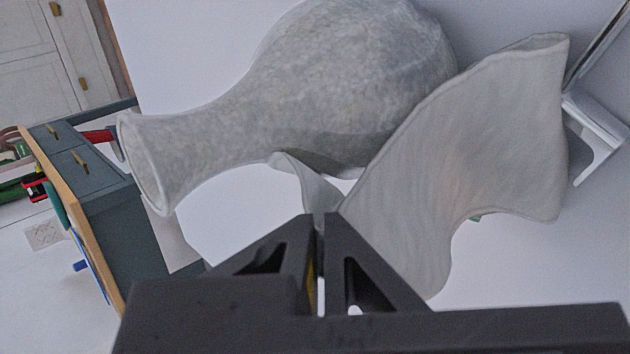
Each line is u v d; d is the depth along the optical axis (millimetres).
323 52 153
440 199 183
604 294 181
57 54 3052
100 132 2119
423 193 174
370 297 121
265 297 83
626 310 177
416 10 169
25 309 1431
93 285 1492
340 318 79
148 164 159
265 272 114
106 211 1182
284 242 115
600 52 138
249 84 158
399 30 160
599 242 174
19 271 1633
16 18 2868
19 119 3025
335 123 156
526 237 201
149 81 542
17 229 1928
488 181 185
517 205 181
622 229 165
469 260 235
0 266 1683
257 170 398
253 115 153
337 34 154
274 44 162
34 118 3077
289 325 79
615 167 159
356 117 156
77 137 1623
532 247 200
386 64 154
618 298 177
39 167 1547
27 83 2998
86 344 1253
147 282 88
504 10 168
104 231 1193
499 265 220
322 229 139
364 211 149
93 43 3166
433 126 168
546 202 170
